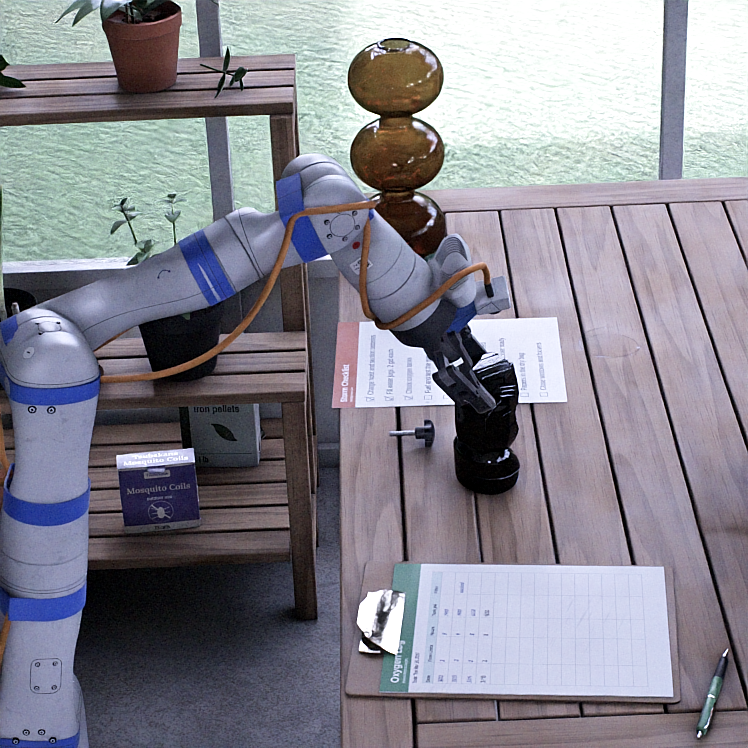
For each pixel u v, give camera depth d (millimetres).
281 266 2017
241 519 3404
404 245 2104
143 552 3331
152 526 3377
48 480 2029
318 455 3771
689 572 2154
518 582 2143
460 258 2128
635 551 2192
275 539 3349
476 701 1982
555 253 2819
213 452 3534
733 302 2674
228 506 3444
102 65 3343
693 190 2980
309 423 3437
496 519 2256
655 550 2192
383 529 2247
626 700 1970
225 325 3639
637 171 3533
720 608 2120
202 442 3526
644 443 2381
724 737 1922
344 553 2210
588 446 2380
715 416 2428
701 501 2271
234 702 3197
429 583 2148
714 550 2188
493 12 3391
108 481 3523
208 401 3180
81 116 3180
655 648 2037
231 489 3485
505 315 2669
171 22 3180
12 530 2064
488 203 2968
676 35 3392
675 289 2713
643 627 2067
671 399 2466
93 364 1993
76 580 2106
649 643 2044
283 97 3191
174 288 2016
